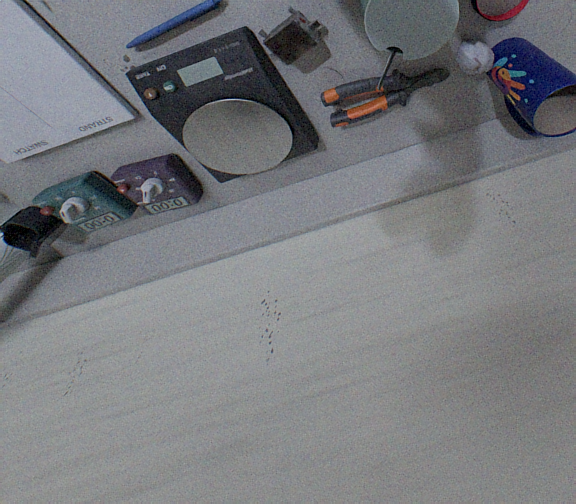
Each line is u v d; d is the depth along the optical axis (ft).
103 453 0.763
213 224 1.259
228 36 0.910
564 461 0.556
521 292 0.790
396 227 1.050
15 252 1.187
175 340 0.946
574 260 0.816
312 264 1.026
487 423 0.621
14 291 1.269
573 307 0.735
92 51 0.930
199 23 0.932
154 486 0.686
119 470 0.727
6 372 1.021
